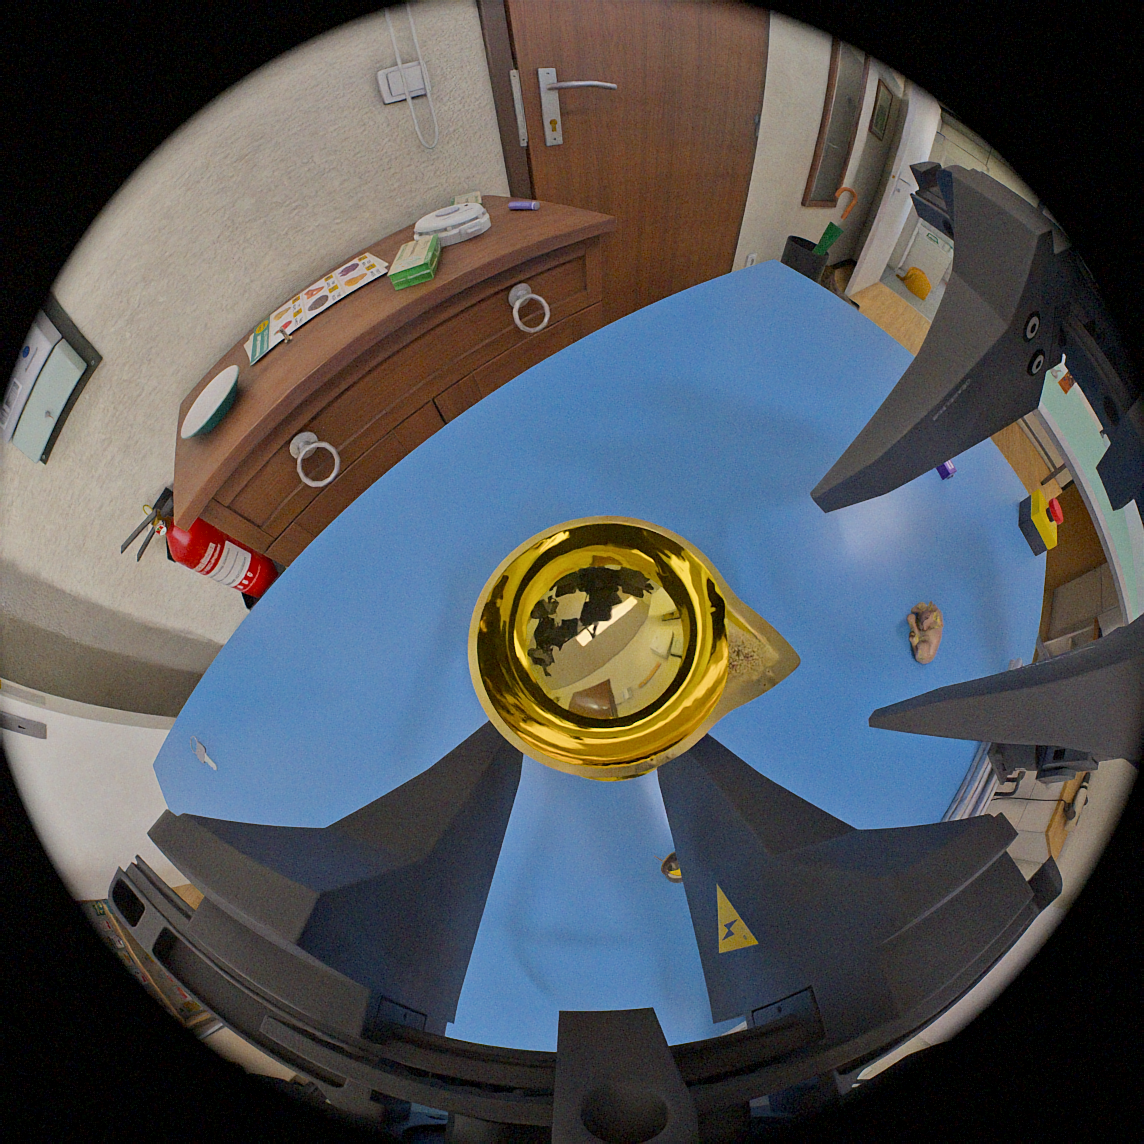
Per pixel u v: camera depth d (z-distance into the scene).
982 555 0.268
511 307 0.407
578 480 0.316
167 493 0.390
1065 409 0.344
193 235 0.144
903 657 0.248
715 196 0.694
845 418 0.330
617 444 0.326
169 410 0.313
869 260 1.264
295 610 0.294
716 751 0.066
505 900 0.211
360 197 0.305
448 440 0.339
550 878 0.217
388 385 0.376
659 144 0.458
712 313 0.390
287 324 0.314
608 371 0.357
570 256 0.382
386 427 0.414
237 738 0.255
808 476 0.307
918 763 0.214
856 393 0.343
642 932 0.196
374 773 0.247
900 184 0.616
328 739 0.256
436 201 0.398
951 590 0.261
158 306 0.178
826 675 0.252
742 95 0.307
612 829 0.229
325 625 0.288
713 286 0.415
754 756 0.238
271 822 0.228
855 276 1.381
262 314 0.352
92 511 0.239
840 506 0.066
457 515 0.312
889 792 0.211
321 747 0.254
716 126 0.426
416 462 0.334
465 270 0.304
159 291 0.162
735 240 0.939
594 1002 0.169
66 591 0.212
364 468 0.434
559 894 0.212
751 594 0.277
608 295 0.862
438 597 0.290
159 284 0.154
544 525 0.304
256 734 0.257
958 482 0.300
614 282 0.831
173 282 0.174
